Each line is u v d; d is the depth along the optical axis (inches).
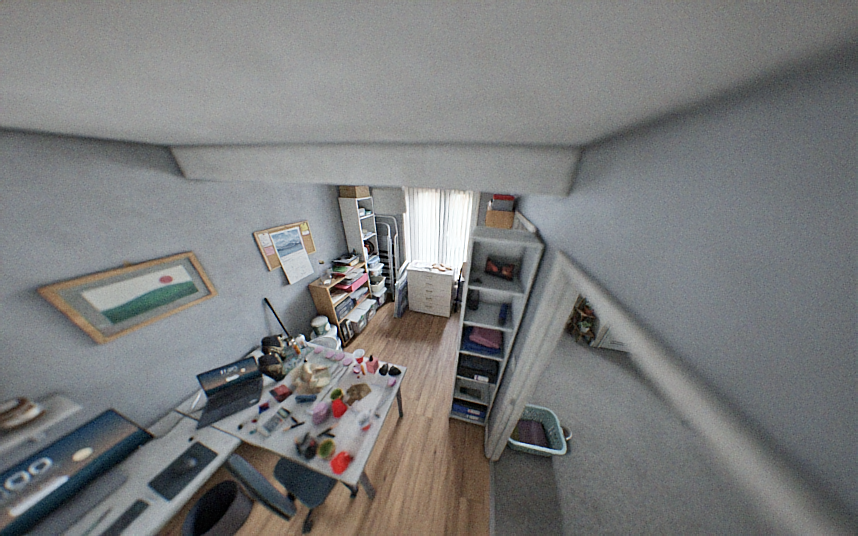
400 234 129.68
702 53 7.55
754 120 9.11
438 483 57.92
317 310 94.32
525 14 6.41
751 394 8.06
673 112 13.41
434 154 31.68
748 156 9.20
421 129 22.89
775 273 7.87
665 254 12.96
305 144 35.73
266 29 7.56
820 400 6.40
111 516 32.94
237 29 7.58
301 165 37.88
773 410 7.40
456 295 138.84
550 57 8.56
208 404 50.16
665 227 13.21
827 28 5.96
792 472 6.70
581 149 26.97
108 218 37.09
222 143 38.40
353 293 113.05
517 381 42.73
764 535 49.56
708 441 9.00
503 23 6.84
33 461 29.09
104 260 37.28
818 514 5.83
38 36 8.12
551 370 96.09
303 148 36.18
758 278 8.36
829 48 6.73
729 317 9.18
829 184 6.80
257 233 63.81
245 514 49.02
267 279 69.67
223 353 59.14
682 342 11.14
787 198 7.79
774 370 7.53
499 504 54.31
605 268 19.07
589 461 63.69
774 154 8.31
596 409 79.30
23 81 12.48
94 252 36.12
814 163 7.19
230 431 45.57
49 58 9.77
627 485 58.40
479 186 32.39
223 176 43.49
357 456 42.81
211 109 17.58
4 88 13.67
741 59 7.69
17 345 30.46
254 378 56.69
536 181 30.12
